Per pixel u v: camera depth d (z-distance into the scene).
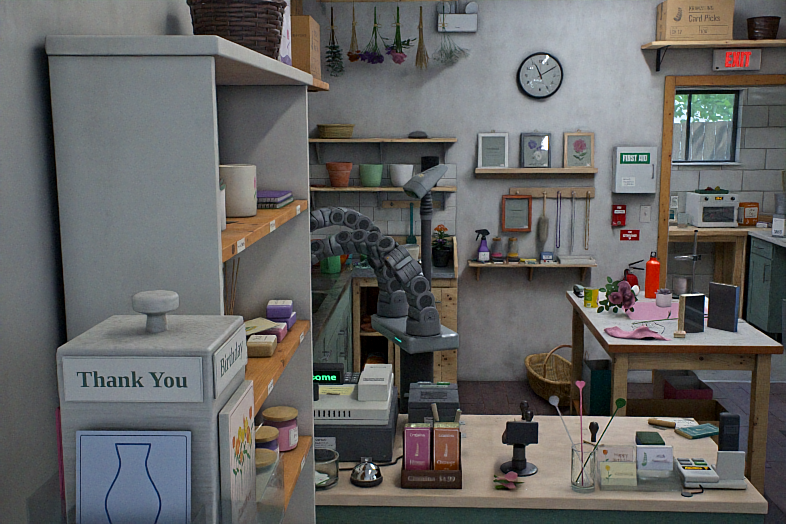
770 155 8.217
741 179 8.263
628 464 2.243
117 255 1.181
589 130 5.996
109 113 1.151
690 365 3.894
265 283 2.043
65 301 1.194
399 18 5.794
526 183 6.071
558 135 6.011
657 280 4.817
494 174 6.055
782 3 5.816
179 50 1.127
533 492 2.198
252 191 1.623
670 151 5.981
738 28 5.851
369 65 5.992
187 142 1.153
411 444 2.281
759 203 8.290
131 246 1.178
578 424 2.694
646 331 3.932
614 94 5.952
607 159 6.022
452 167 6.068
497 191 6.089
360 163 6.100
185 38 1.124
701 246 8.377
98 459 0.871
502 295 6.203
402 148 6.071
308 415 2.089
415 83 5.997
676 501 2.157
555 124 6.000
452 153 6.061
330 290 4.998
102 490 0.871
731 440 2.230
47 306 1.174
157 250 1.177
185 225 1.170
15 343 1.087
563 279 6.166
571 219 6.044
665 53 5.896
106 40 1.129
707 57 5.889
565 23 5.893
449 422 2.292
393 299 4.398
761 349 3.807
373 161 6.094
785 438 5.157
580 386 2.269
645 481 2.267
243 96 1.977
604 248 6.119
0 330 1.050
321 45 5.985
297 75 1.767
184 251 1.176
